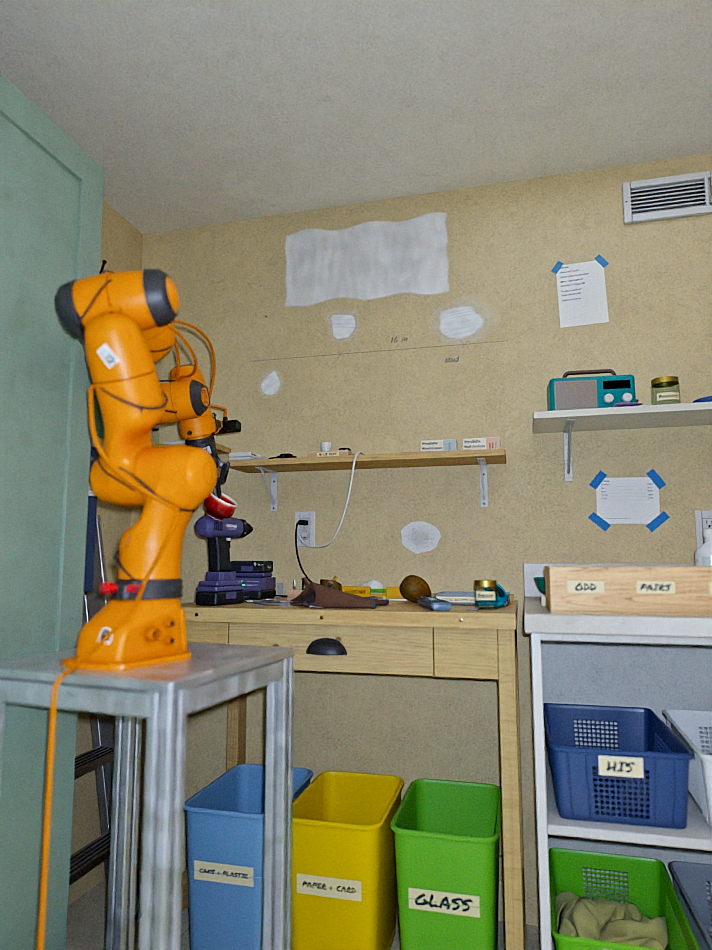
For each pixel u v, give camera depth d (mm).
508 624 1420
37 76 1612
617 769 1295
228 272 2286
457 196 2103
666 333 1891
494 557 1940
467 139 1856
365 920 1492
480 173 2020
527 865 1819
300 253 2222
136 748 1376
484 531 1956
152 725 926
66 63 1570
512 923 1384
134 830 1358
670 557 1818
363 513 2058
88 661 1051
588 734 1813
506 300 2022
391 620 1486
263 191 2118
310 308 2189
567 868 1662
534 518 1924
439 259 2093
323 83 1637
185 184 2078
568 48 1526
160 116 1759
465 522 1974
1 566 1163
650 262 1926
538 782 1298
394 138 1852
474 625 1438
